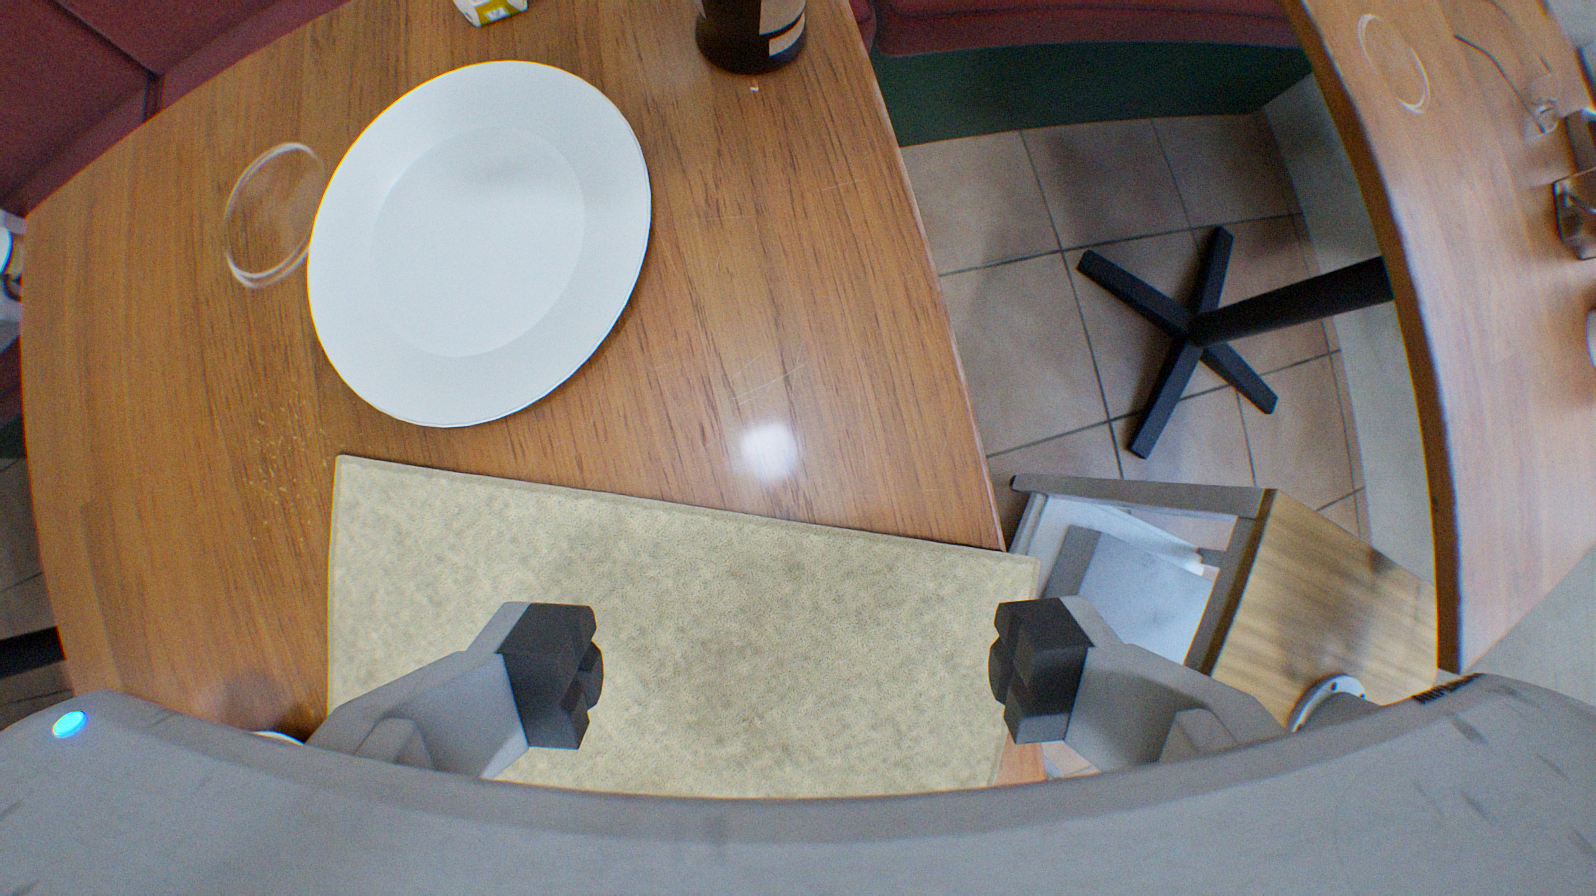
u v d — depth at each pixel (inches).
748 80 11.62
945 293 41.91
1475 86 13.38
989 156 42.11
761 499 11.69
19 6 11.81
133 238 10.50
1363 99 12.81
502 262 11.08
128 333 10.54
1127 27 25.99
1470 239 13.17
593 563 11.39
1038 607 3.60
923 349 11.88
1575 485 13.79
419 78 11.12
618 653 11.42
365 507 11.03
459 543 11.20
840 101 11.75
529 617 3.45
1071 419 42.56
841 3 11.74
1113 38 27.05
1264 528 17.51
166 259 10.62
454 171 10.98
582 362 10.78
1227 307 36.41
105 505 10.50
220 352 10.82
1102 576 32.53
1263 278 43.80
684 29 11.52
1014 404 42.26
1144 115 42.21
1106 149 42.76
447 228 10.99
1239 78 36.38
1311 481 44.22
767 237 11.67
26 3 11.95
